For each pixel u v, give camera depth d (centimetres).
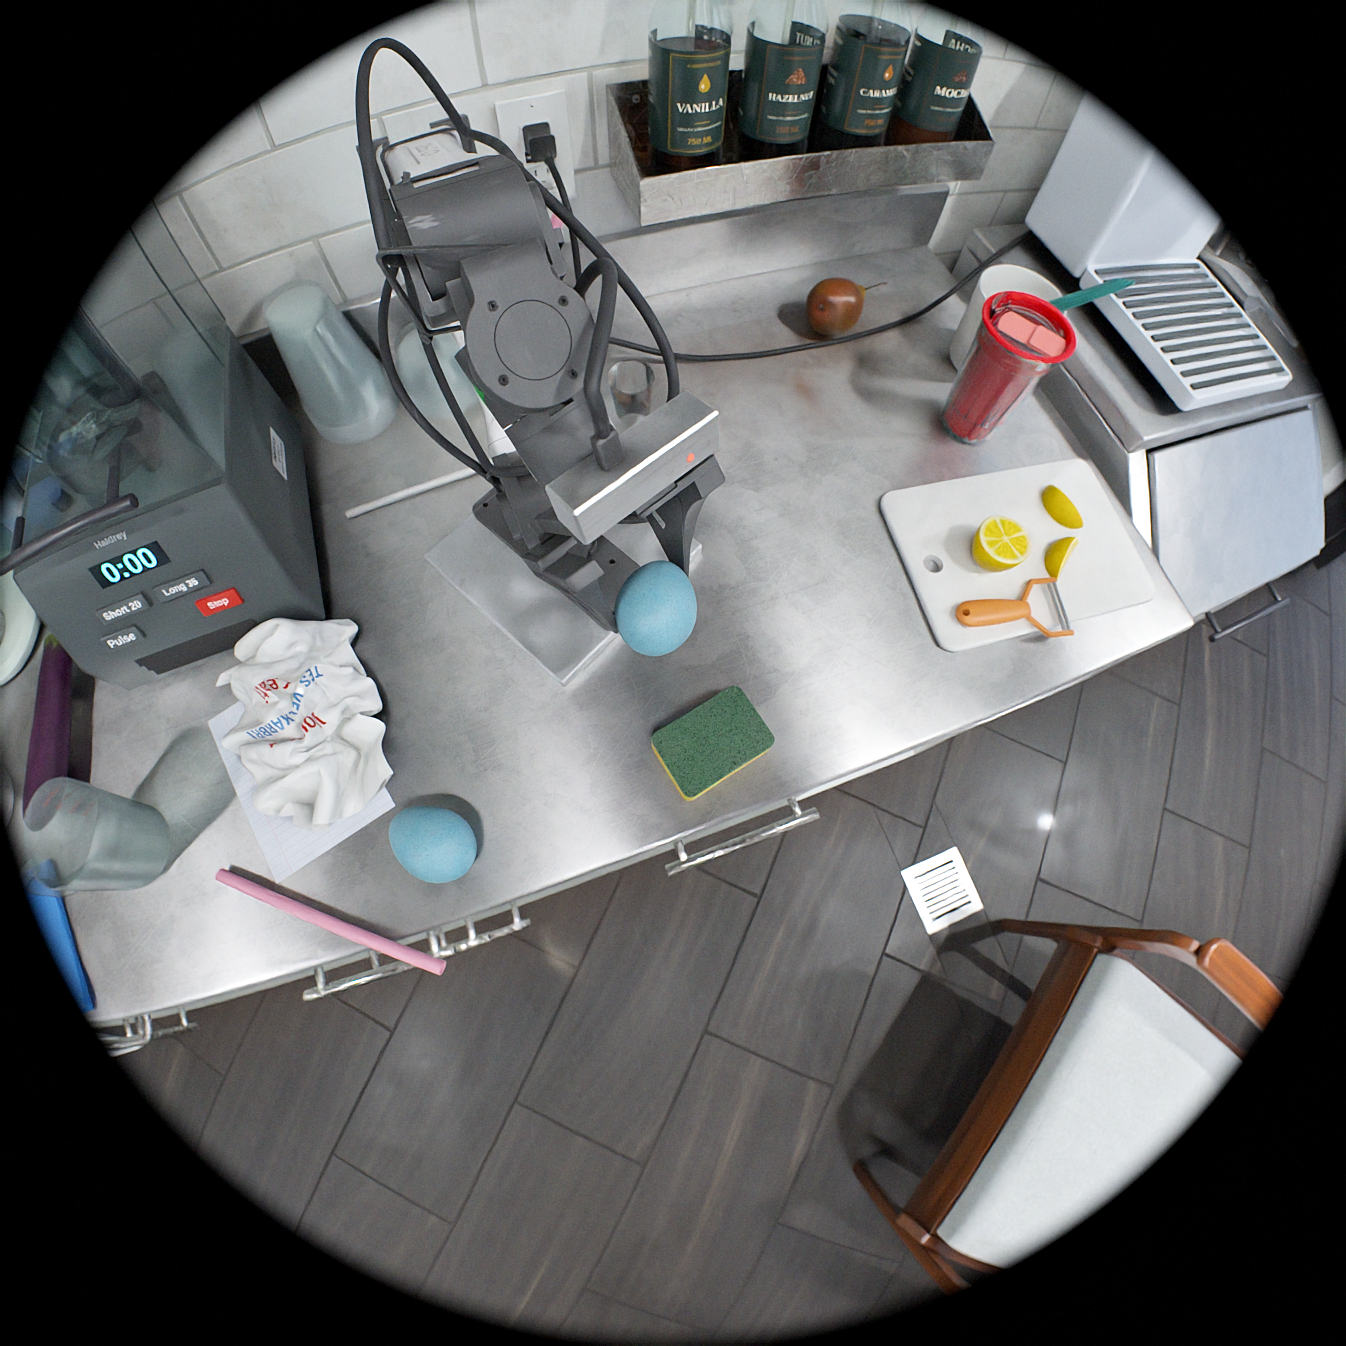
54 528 36.2
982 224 82.7
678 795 53.7
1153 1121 81.1
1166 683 155.9
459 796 53.1
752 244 72.8
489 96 49.0
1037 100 63.7
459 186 27.9
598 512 28.0
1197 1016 94.2
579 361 26.1
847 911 134.1
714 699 53.6
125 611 46.5
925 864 138.1
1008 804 143.4
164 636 49.5
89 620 46.0
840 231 74.9
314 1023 121.5
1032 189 78.7
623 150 53.5
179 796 51.8
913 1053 123.7
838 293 67.3
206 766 53.0
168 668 53.1
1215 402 64.6
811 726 56.3
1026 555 58.2
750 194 57.1
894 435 68.6
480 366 25.0
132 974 46.0
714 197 56.3
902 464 67.1
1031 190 78.8
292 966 47.4
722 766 51.5
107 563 43.9
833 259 79.1
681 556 43.1
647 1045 123.3
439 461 65.4
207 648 52.9
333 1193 108.7
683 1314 103.1
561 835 52.2
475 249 27.6
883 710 57.1
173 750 53.3
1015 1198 76.8
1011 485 65.6
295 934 48.4
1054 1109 82.0
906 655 59.1
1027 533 59.1
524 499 45.4
